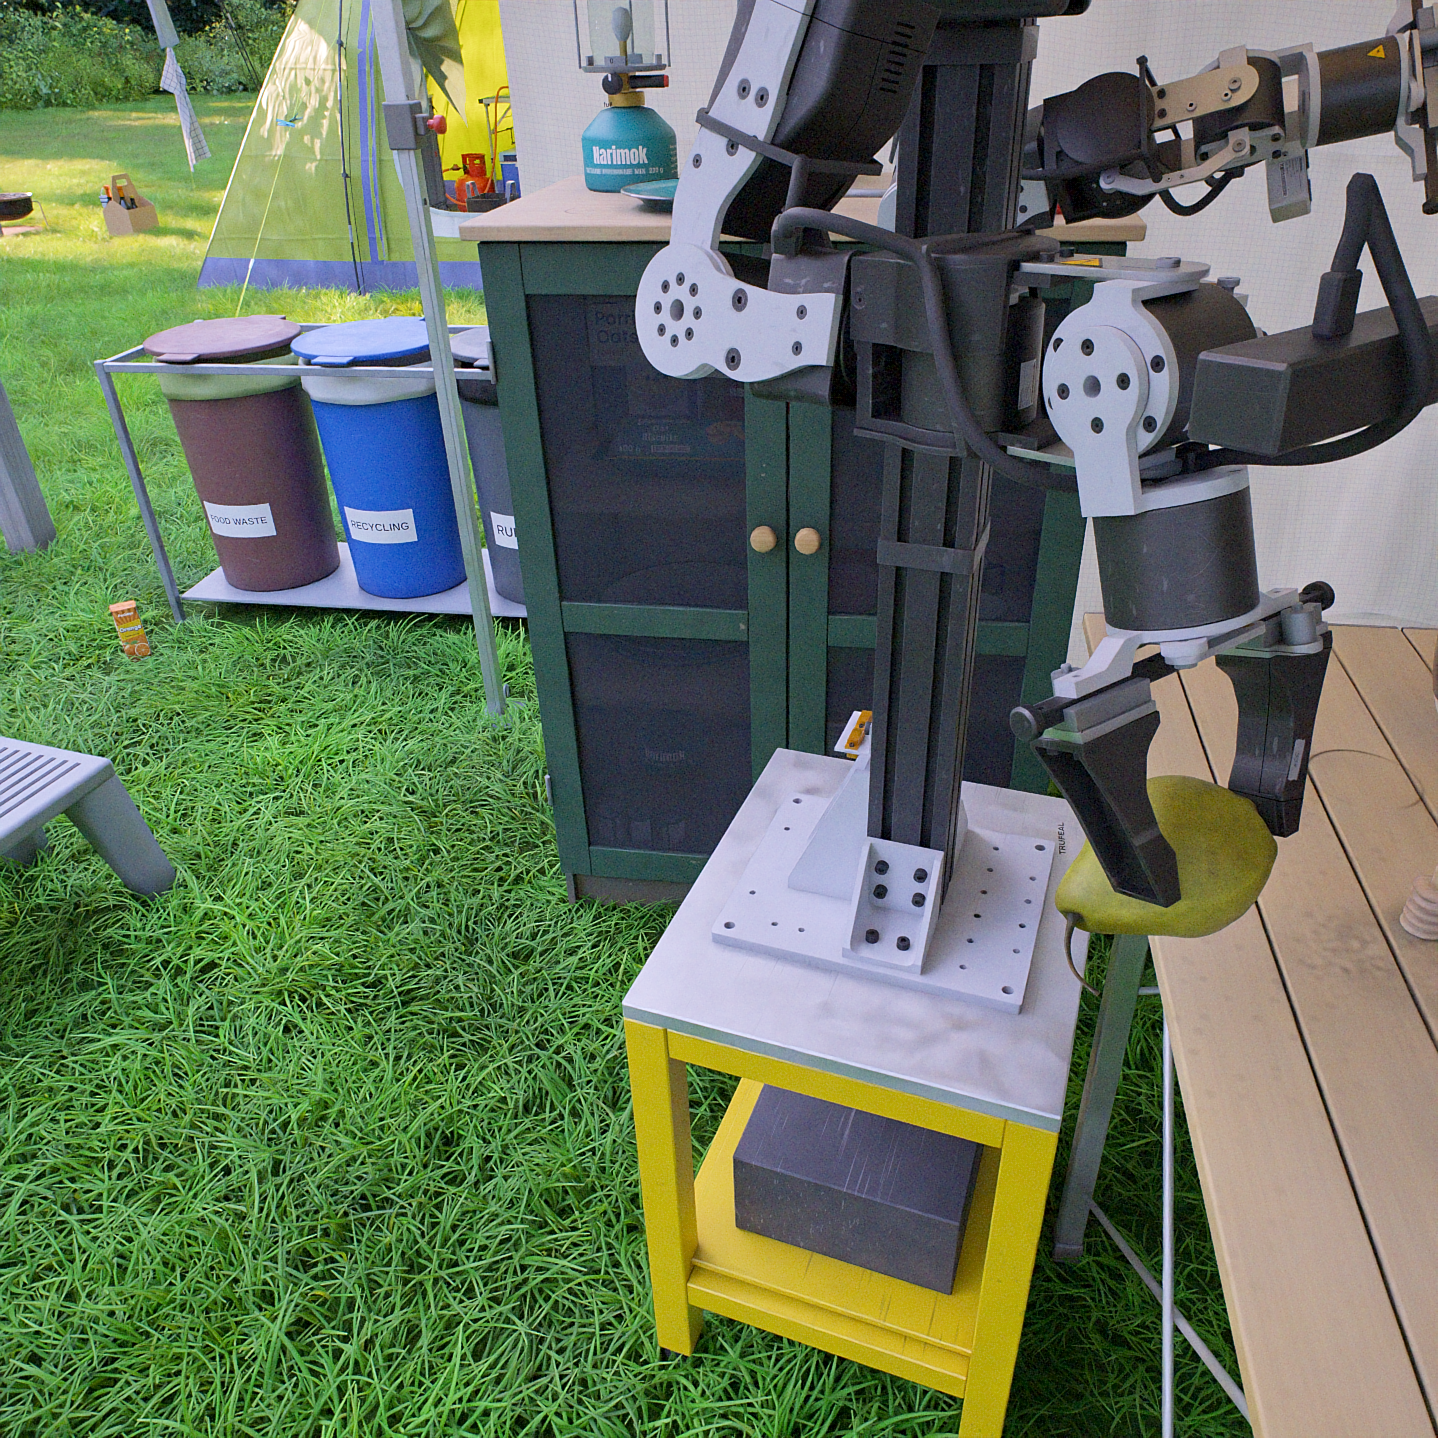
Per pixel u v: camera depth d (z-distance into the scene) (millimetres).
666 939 895
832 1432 1019
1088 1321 1097
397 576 2383
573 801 1516
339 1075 1386
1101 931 473
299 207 5339
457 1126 1292
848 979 853
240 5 23114
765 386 503
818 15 458
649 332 540
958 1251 965
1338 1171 443
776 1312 983
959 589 744
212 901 1654
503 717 2047
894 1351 952
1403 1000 519
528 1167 1226
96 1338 1086
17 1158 1292
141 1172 1266
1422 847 611
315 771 1924
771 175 501
